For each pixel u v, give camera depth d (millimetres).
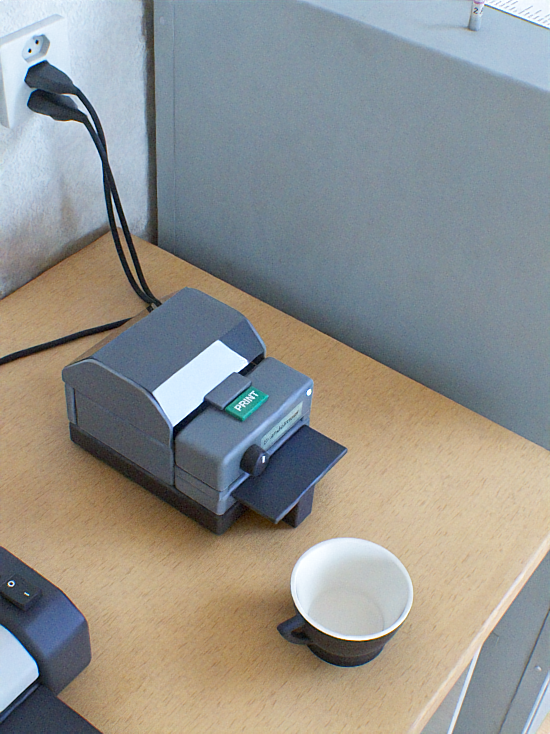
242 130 1075
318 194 1058
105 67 1074
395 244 1031
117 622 800
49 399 970
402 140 960
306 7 947
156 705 752
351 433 960
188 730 740
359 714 756
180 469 837
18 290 1082
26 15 957
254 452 816
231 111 1070
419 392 1005
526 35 921
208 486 826
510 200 923
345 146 1004
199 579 833
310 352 1038
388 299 1075
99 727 737
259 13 983
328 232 1077
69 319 1053
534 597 1180
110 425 868
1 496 883
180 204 1194
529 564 864
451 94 903
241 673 775
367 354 1137
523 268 953
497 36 916
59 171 1088
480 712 1363
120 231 1166
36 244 1110
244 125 1070
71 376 864
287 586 833
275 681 771
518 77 862
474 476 930
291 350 1038
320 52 964
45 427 944
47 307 1065
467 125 909
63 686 745
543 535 886
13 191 1046
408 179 979
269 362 882
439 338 1061
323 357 1033
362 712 757
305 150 1037
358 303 1105
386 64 927
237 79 1042
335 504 898
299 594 786
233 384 852
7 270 1092
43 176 1072
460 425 975
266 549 859
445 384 1090
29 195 1068
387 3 953
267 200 1106
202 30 1037
